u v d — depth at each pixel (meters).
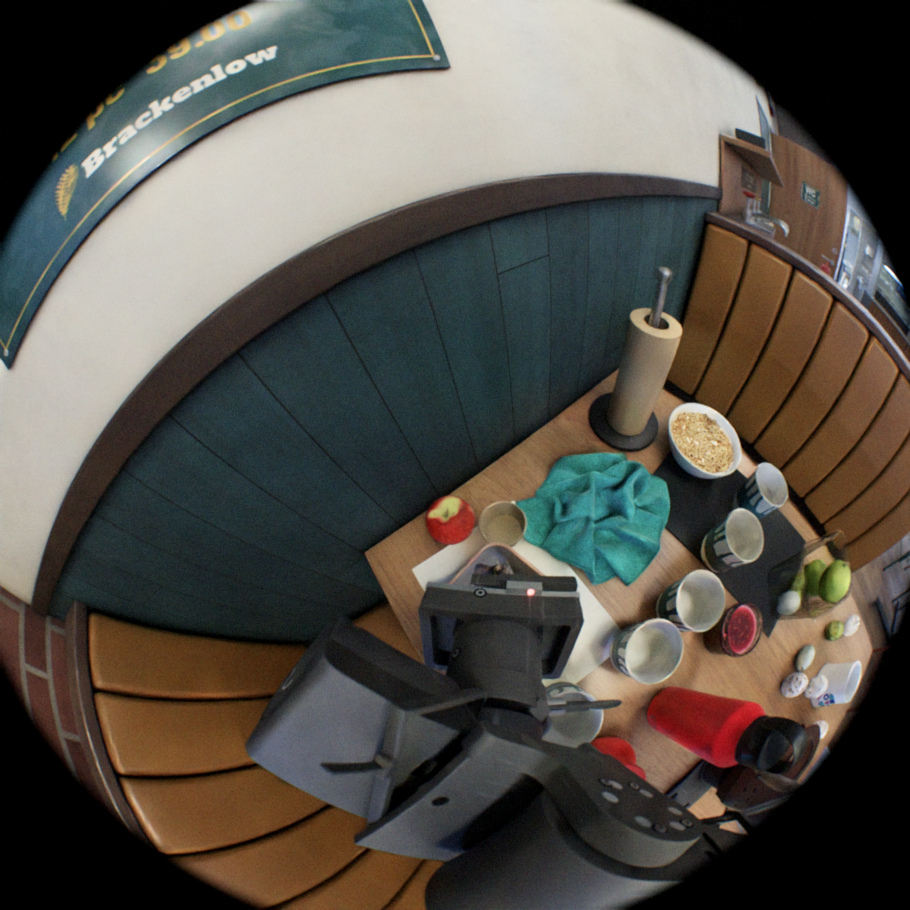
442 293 0.265
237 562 0.341
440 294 0.265
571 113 0.151
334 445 0.318
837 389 0.232
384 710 0.060
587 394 0.565
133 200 0.063
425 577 0.442
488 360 0.363
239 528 0.308
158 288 0.121
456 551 0.455
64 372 0.088
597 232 0.298
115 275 0.089
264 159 0.105
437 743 0.059
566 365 0.470
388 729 0.052
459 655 0.133
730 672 0.205
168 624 0.321
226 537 0.303
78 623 0.141
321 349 0.239
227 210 0.118
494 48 0.074
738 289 0.426
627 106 0.141
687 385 0.762
